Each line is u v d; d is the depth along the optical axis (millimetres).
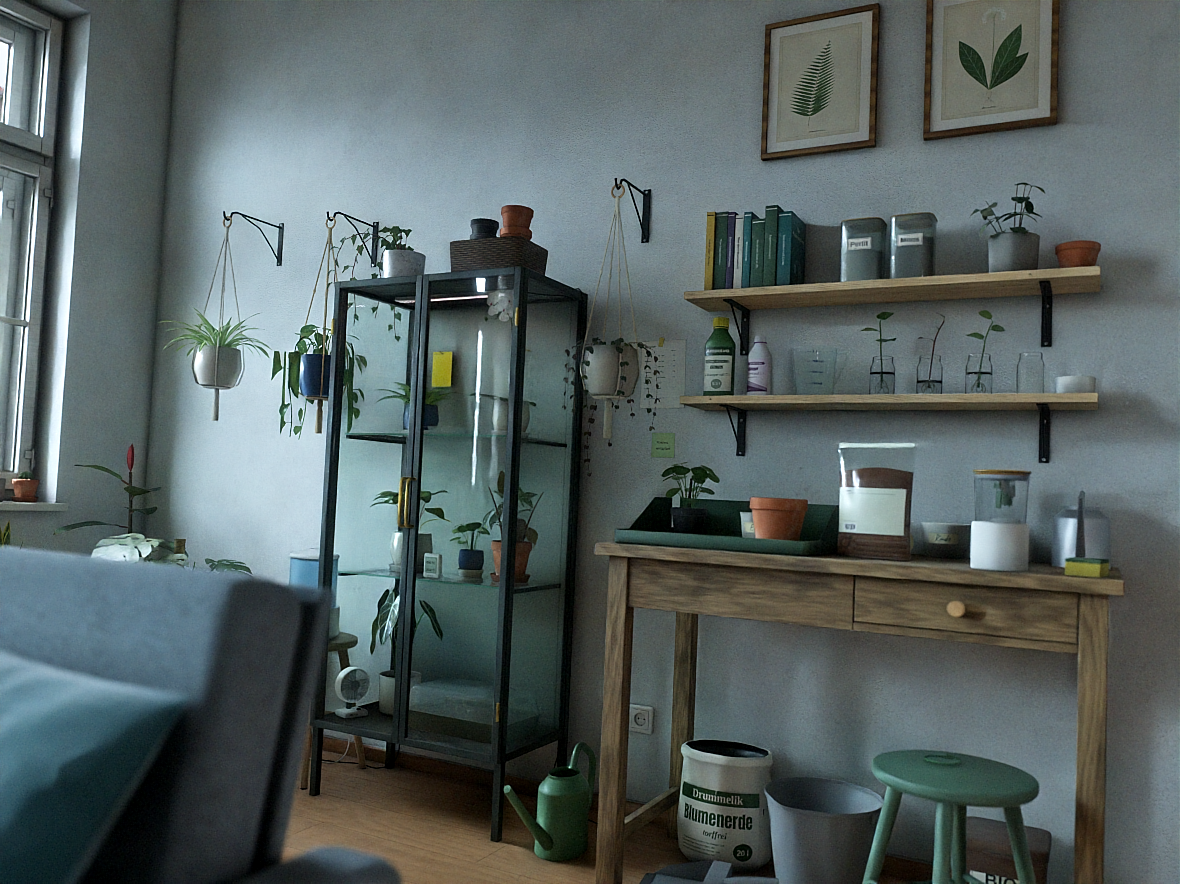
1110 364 2414
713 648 2857
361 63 3665
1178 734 2296
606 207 3123
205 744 985
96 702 959
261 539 3751
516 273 2749
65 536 3773
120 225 3962
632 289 3060
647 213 3047
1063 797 2402
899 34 2714
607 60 3157
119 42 3943
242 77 3970
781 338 2820
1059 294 2479
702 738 2855
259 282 3846
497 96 3356
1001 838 2278
